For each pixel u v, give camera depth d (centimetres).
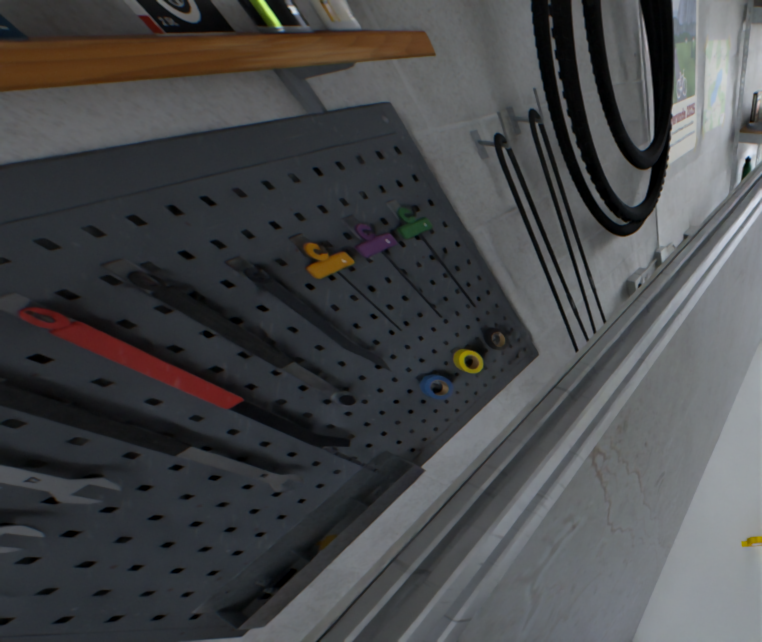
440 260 59.9
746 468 108.9
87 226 32.0
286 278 44.2
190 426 40.8
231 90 36.7
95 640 39.4
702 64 133.6
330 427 55.8
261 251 41.4
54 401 31.5
